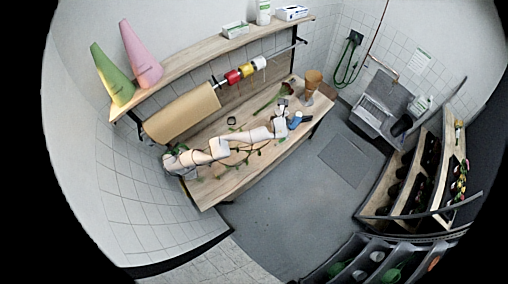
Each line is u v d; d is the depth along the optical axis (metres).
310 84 1.126
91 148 0.233
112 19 0.299
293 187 1.594
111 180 0.274
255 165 0.980
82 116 0.233
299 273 0.748
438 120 1.066
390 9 1.108
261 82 1.359
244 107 1.319
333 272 0.599
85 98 0.291
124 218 0.191
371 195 1.259
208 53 0.641
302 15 0.948
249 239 1.110
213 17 0.723
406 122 1.386
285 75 1.586
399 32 1.163
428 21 0.800
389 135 1.499
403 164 1.456
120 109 0.401
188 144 1.044
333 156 1.855
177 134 0.758
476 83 0.439
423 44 0.974
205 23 0.712
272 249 1.027
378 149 1.873
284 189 1.577
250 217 1.316
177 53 0.654
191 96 0.728
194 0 0.580
